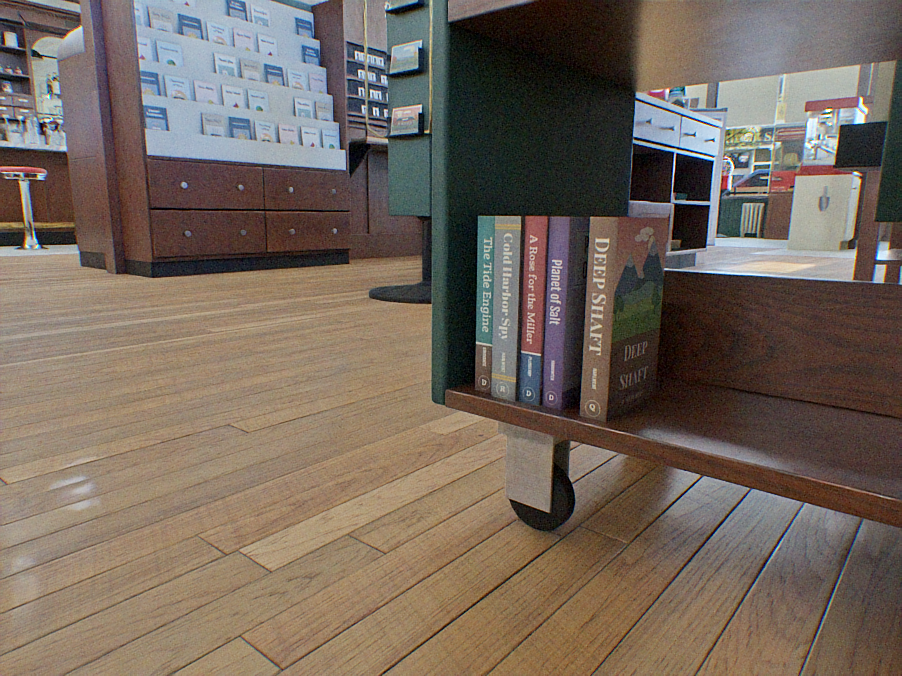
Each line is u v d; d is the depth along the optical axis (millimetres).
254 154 3461
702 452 478
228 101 3402
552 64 713
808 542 638
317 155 3783
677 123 3428
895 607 533
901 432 524
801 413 573
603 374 539
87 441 901
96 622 505
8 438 910
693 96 10248
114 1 2959
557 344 568
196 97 3266
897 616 521
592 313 537
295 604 532
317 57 3935
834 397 592
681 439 503
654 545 630
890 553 619
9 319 1908
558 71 725
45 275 3213
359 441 911
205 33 3384
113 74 3076
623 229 520
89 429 950
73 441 900
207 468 810
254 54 3560
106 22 3043
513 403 595
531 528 662
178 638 487
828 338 588
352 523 669
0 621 505
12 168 5031
